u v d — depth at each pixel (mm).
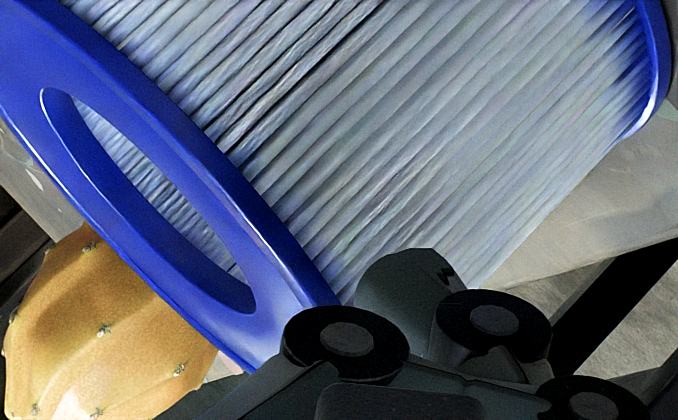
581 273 3095
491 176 294
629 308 1780
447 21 282
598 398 202
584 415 199
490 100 289
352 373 200
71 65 283
